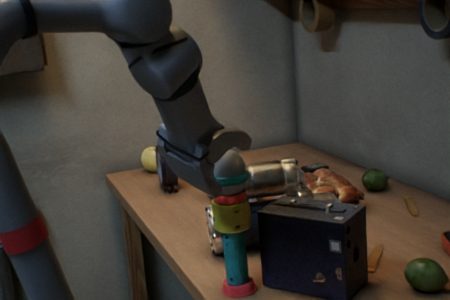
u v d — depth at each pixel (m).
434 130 1.475
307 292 1.066
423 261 1.040
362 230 1.065
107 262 2.002
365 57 1.690
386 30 1.588
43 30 0.700
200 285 1.136
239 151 2.075
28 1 0.675
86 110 1.891
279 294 1.079
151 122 1.962
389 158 1.657
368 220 1.377
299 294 1.074
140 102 1.939
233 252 1.072
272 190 1.232
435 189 1.504
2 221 0.694
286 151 2.004
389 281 1.095
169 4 0.773
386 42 1.595
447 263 1.147
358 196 1.412
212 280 1.152
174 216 1.500
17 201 0.692
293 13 2.030
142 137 1.962
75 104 1.878
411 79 1.525
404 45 1.531
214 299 1.080
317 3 1.714
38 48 1.724
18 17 0.668
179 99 0.828
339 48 1.804
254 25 2.009
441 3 1.329
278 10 2.026
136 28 0.747
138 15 0.745
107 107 1.909
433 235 1.272
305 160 1.884
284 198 1.137
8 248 0.708
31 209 0.707
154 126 1.967
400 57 1.552
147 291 2.065
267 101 2.073
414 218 1.368
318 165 1.753
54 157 1.888
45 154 1.878
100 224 1.972
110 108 1.913
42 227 0.718
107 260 2.001
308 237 1.040
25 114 1.838
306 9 1.803
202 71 1.983
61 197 1.917
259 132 2.085
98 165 1.934
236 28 1.992
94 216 1.961
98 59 1.874
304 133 2.082
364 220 1.070
